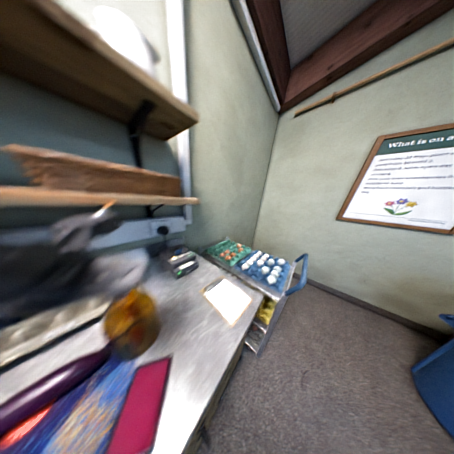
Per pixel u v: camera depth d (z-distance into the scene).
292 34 0.796
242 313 0.337
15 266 0.074
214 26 0.499
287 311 1.077
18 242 0.079
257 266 0.691
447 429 0.538
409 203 0.848
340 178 1.056
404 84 0.757
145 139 0.437
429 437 0.524
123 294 0.149
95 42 0.176
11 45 0.184
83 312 0.294
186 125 0.359
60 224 0.127
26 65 0.213
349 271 1.186
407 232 0.897
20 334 0.225
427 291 0.907
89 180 0.226
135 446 0.147
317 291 1.354
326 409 0.576
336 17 0.740
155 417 0.167
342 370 0.717
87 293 0.114
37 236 0.285
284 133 1.241
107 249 0.451
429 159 0.758
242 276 0.615
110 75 0.219
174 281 0.444
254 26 0.617
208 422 0.415
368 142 0.907
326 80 0.922
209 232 0.919
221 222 1.007
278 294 0.514
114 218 0.164
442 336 0.911
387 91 0.801
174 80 0.436
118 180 0.258
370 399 0.616
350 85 0.893
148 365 0.217
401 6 0.649
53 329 0.235
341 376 0.692
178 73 0.424
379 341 0.890
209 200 0.807
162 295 0.379
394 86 0.780
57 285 0.103
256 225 1.764
